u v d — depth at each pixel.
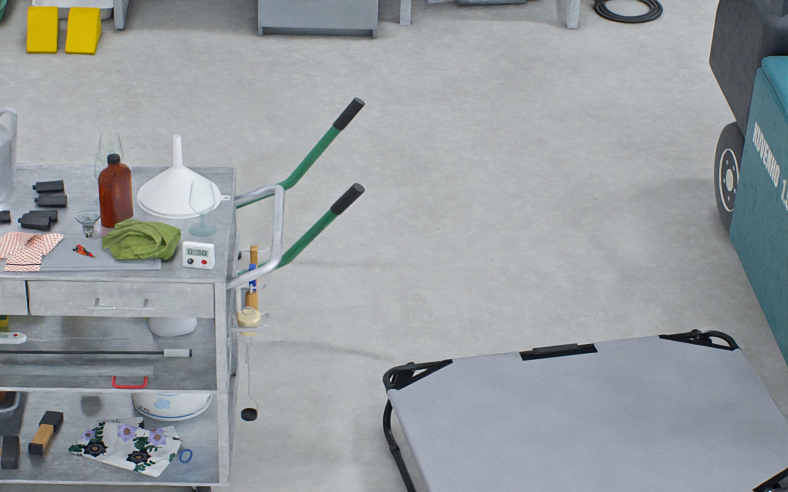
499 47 8.096
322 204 7.167
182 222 5.535
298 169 6.676
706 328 6.658
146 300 5.361
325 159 7.400
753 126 6.508
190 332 5.764
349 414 6.251
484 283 6.819
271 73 7.879
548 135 7.580
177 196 5.550
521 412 5.920
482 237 7.035
